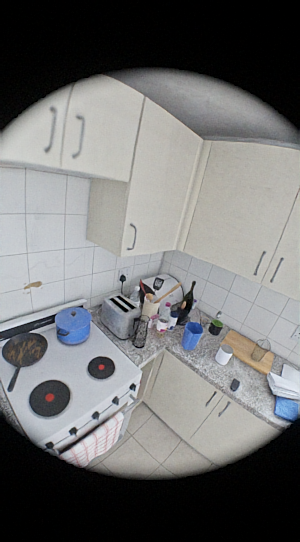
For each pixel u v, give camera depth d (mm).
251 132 982
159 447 1282
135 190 816
